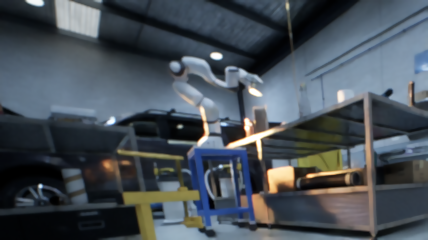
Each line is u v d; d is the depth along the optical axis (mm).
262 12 6771
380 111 1771
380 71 5925
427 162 2136
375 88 6087
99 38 7227
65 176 1673
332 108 1606
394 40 5575
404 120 2055
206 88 9376
